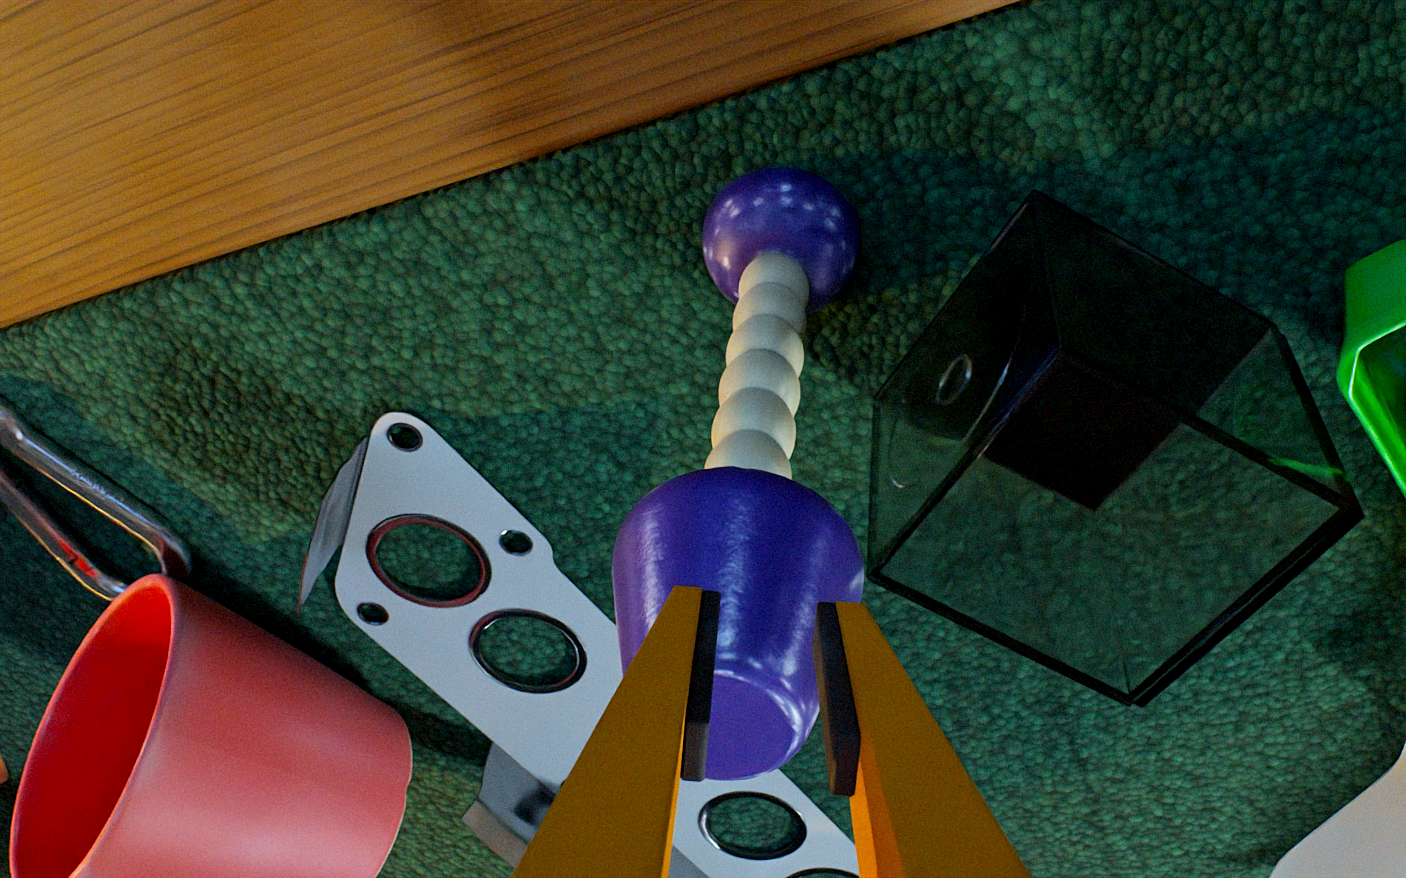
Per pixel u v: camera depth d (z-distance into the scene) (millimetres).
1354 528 366
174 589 392
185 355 379
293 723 392
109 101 332
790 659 196
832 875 495
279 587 435
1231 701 413
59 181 348
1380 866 439
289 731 390
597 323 355
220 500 414
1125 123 303
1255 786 436
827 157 317
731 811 479
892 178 319
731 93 312
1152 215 316
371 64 317
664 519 213
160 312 371
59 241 360
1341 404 342
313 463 399
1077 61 296
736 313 296
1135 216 317
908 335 345
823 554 211
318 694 408
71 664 432
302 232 354
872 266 334
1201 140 304
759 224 313
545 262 345
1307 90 294
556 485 393
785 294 295
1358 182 305
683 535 208
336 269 355
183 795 360
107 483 409
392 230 345
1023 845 470
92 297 379
